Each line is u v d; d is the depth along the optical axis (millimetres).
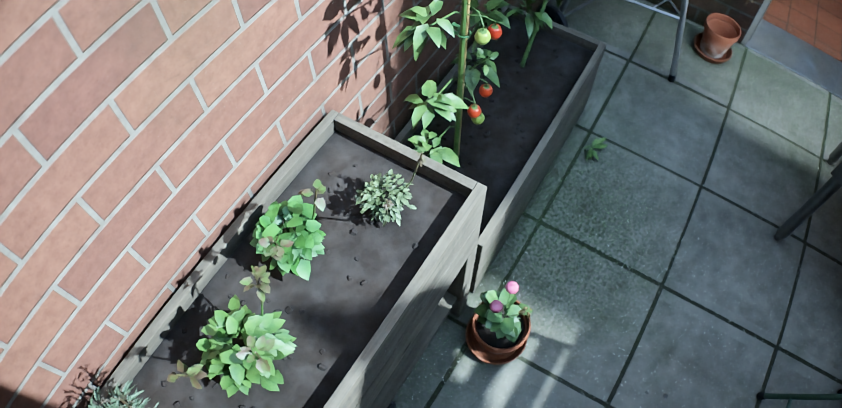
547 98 1554
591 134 1846
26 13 455
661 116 1880
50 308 663
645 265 1602
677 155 1796
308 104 1031
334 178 1049
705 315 1513
